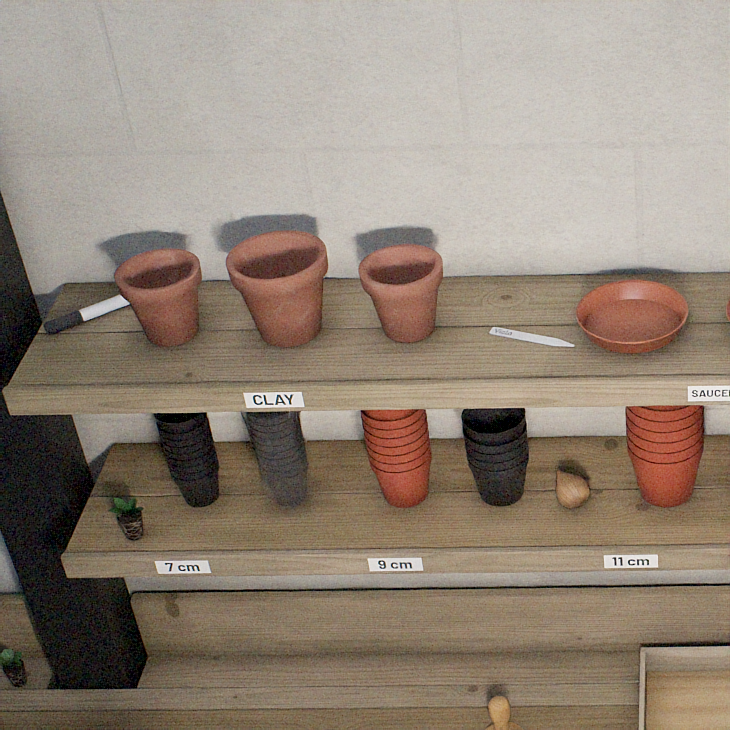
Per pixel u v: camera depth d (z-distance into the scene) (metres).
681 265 2.177
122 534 2.201
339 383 1.979
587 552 2.152
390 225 2.136
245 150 2.065
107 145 2.060
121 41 1.969
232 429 2.356
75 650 2.511
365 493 2.264
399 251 2.055
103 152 2.066
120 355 2.045
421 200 2.112
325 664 2.583
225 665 2.585
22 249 2.159
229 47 1.974
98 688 2.566
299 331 2.035
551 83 2.006
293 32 1.962
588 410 2.334
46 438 2.241
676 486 2.193
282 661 2.590
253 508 2.241
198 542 2.184
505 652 2.598
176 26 1.956
